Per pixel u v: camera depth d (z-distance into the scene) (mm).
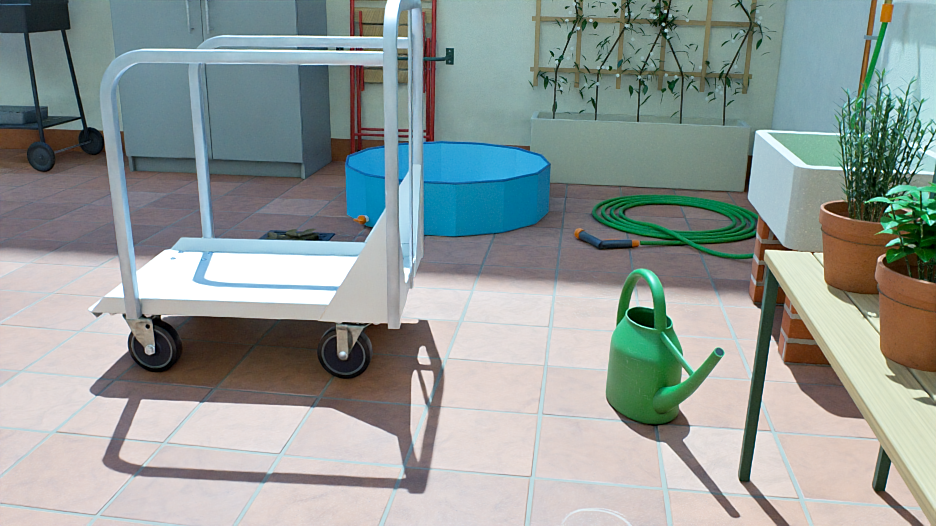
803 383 1946
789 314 2016
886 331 998
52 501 1448
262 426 1717
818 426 1748
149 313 1859
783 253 1410
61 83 4394
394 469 1574
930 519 718
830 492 1517
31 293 2427
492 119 4147
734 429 1737
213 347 2086
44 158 3973
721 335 2213
